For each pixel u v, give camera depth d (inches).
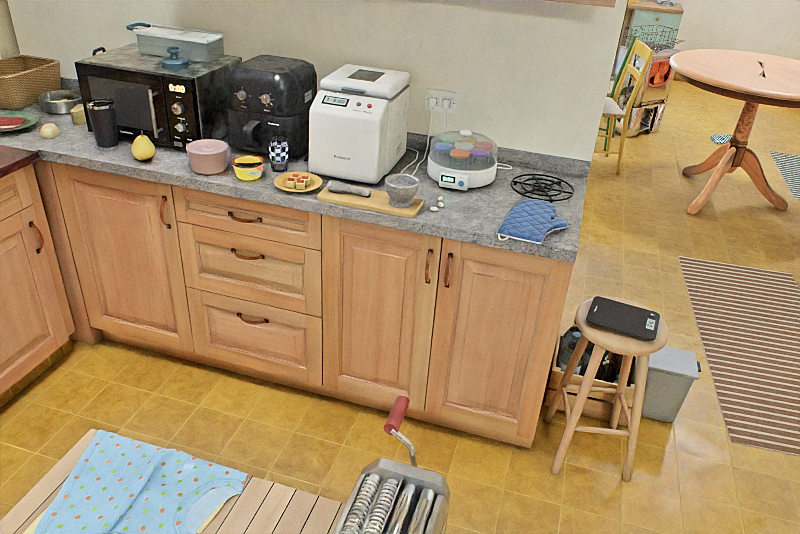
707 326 124.83
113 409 97.22
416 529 36.25
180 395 100.59
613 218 163.50
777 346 120.60
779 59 171.81
